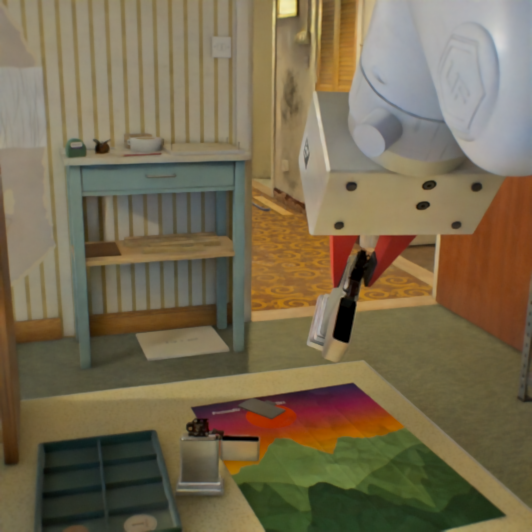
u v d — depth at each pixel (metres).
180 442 0.753
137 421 0.919
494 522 0.723
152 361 3.019
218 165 2.891
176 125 3.173
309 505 0.746
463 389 2.787
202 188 2.898
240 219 2.973
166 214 3.261
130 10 2.999
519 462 2.277
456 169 0.395
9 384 0.793
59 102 3.008
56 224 3.129
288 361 3.033
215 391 1.005
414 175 0.387
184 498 0.757
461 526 0.716
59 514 0.720
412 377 2.890
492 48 0.244
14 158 3.011
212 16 3.101
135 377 2.864
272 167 6.703
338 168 0.386
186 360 3.033
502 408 2.635
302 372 1.070
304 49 5.772
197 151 2.859
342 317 0.526
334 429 0.902
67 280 3.204
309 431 0.896
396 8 0.322
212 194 3.300
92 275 3.232
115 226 3.207
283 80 6.299
